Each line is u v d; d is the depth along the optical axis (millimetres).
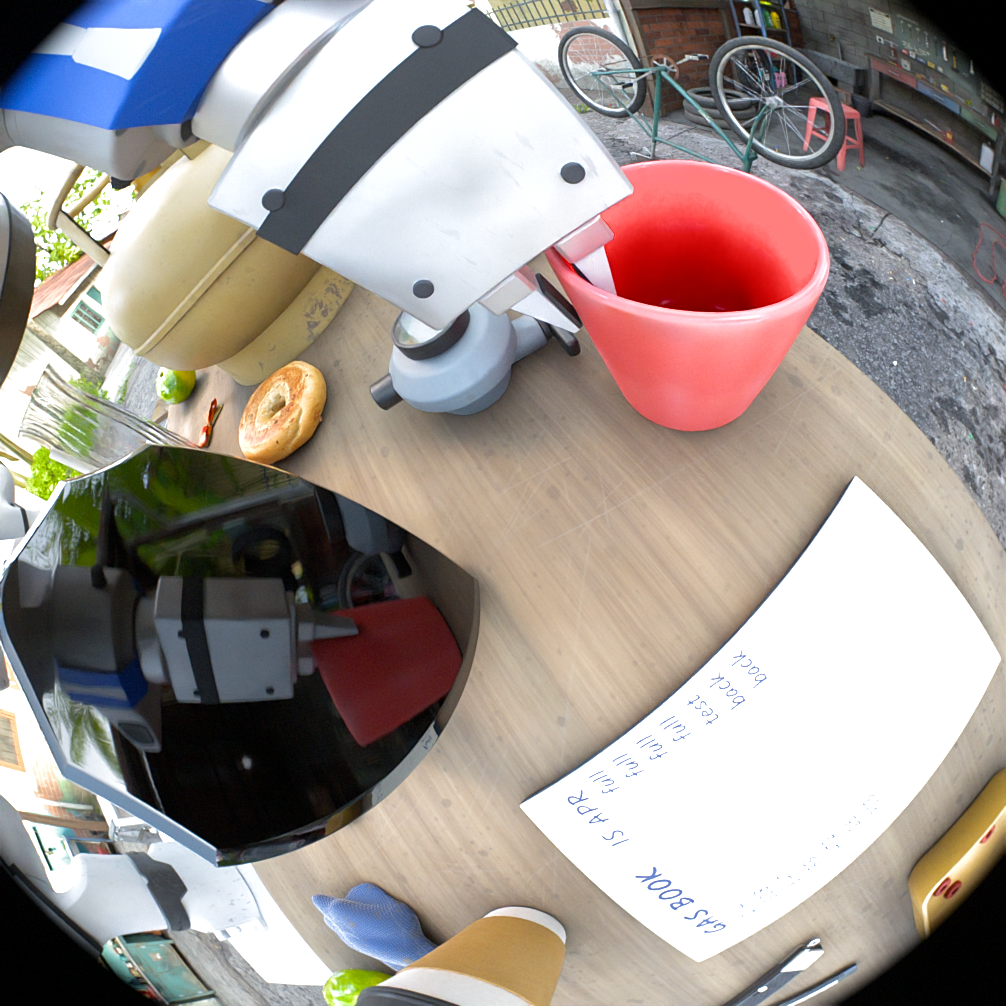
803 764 98
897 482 129
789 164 998
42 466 2820
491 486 210
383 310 313
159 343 235
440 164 74
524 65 52
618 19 1284
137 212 167
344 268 95
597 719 148
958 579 95
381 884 135
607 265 121
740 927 63
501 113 63
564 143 72
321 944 112
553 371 225
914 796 57
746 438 170
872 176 1185
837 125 627
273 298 269
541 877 119
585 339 226
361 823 156
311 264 285
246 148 56
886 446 137
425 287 105
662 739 127
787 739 106
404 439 245
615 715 146
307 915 128
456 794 151
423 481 227
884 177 1145
